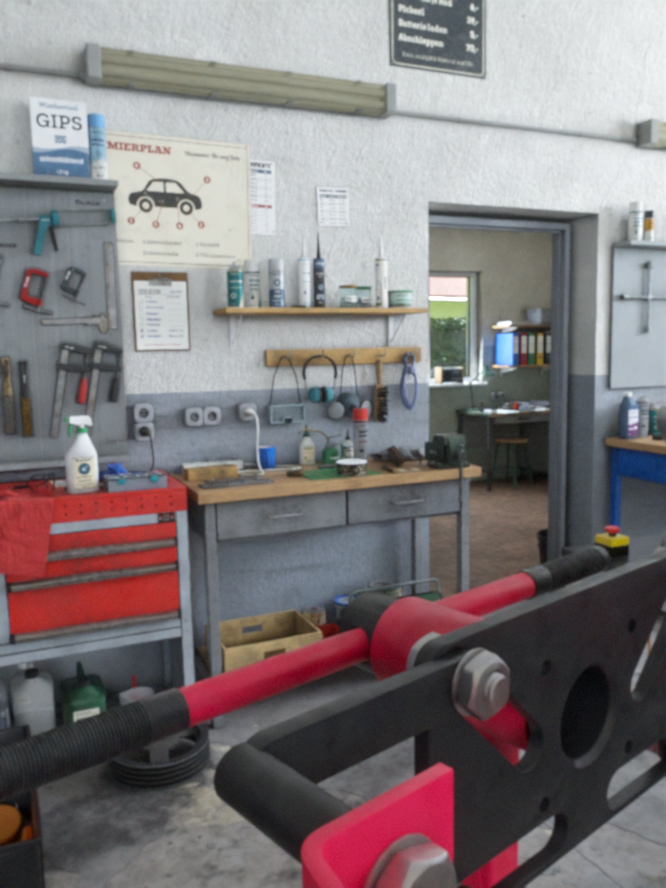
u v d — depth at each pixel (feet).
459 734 1.633
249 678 2.165
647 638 2.156
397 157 11.023
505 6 11.463
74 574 8.390
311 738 1.299
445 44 11.118
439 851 0.967
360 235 10.932
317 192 10.585
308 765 1.300
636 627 2.108
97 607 8.542
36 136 8.775
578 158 12.293
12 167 9.041
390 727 1.426
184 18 9.644
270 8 10.062
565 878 6.528
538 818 1.864
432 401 24.977
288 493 9.139
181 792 7.927
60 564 8.331
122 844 7.098
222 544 10.598
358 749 1.375
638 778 2.269
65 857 6.931
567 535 13.862
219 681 2.122
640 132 12.619
